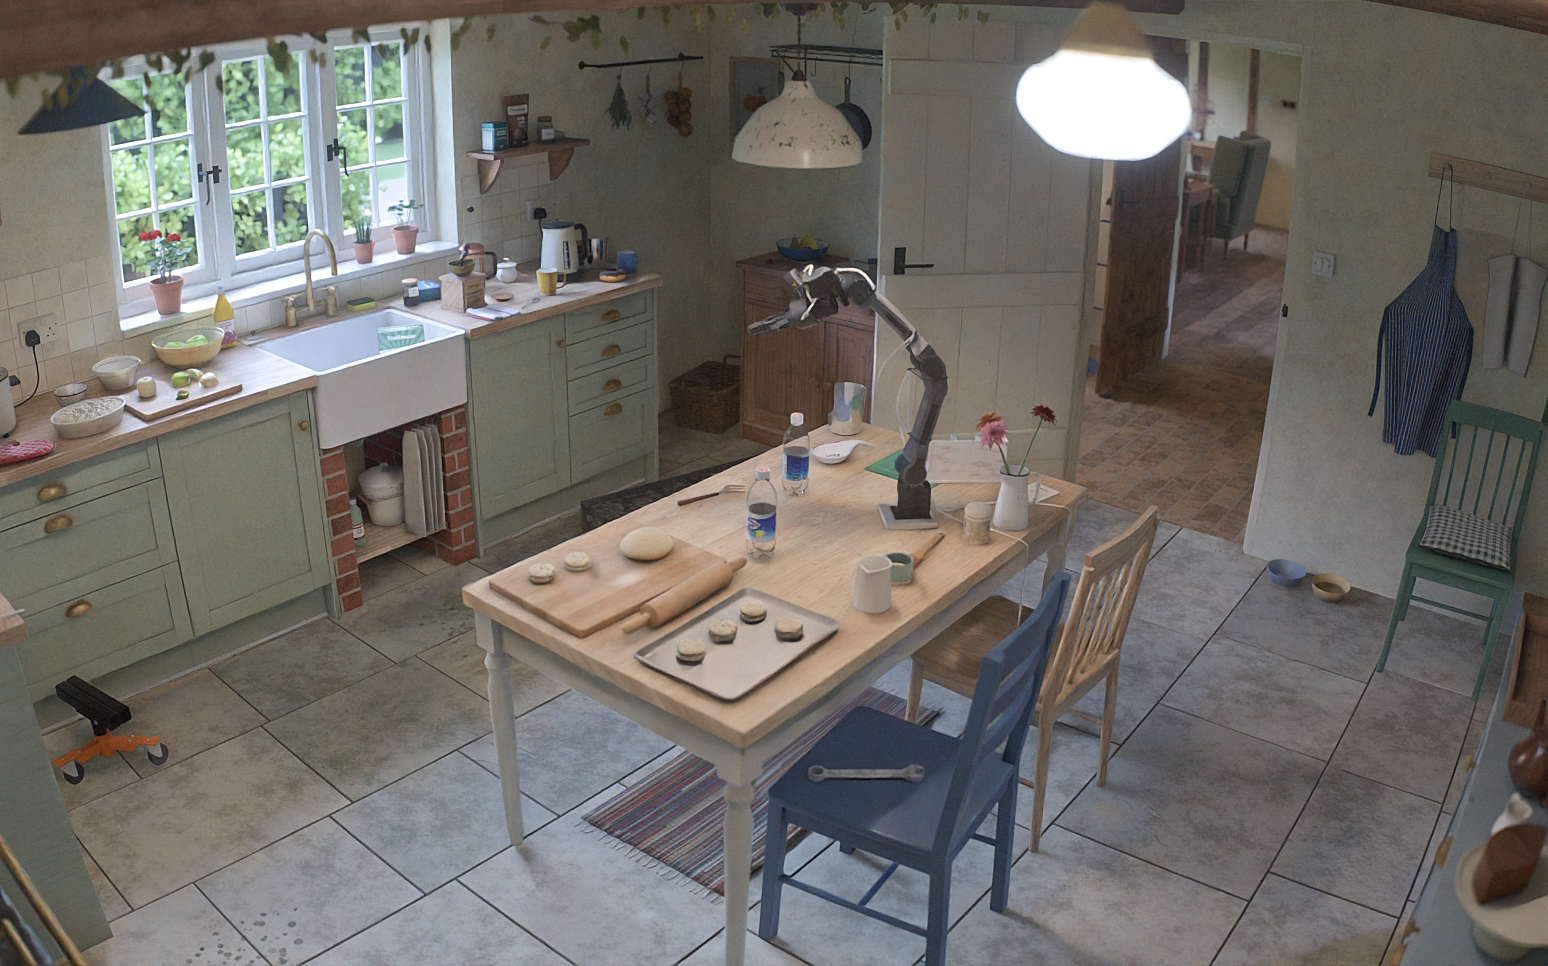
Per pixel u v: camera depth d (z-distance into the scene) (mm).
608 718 3641
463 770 3377
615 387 4915
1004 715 2413
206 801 3162
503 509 4648
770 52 5511
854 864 2995
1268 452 4389
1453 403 3670
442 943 2706
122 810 3081
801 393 5448
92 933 2545
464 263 4520
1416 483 3973
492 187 4959
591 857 3032
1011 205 4594
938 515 3165
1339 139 3866
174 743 3412
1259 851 2900
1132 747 3410
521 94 4856
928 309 4697
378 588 4390
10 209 3447
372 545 4312
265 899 2803
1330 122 3872
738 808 2397
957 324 4735
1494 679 3535
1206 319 7730
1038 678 2548
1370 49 3679
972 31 4339
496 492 4611
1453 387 3761
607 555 2921
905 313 4690
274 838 3036
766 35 5498
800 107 2656
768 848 2640
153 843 2963
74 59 1412
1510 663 2033
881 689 3767
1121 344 6316
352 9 1707
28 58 1349
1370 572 4183
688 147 5791
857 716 2858
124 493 3422
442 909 2822
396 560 4601
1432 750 3213
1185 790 3190
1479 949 1337
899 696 3726
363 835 3078
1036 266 4696
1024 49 4383
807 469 3268
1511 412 3638
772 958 2677
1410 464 3975
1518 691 1926
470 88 4756
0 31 1306
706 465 5470
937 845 2367
